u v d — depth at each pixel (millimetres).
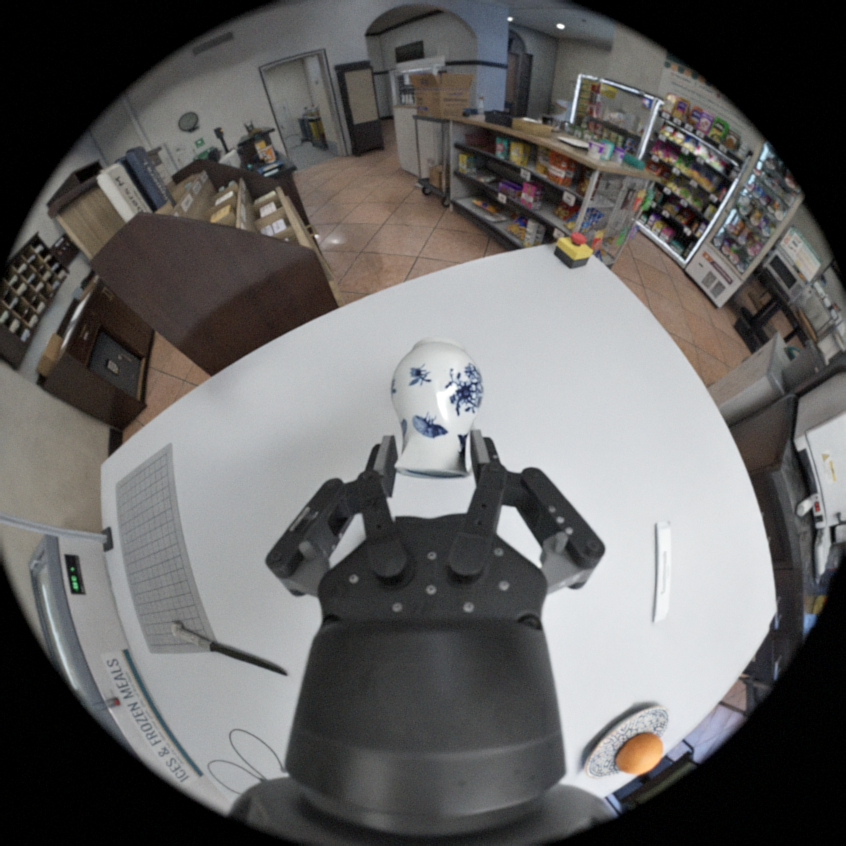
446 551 93
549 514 101
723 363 1288
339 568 89
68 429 788
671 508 341
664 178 1303
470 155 1392
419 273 1630
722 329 1418
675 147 965
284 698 260
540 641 50
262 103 1577
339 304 693
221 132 596
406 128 1841
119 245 218
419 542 98
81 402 916
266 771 163
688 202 1204
